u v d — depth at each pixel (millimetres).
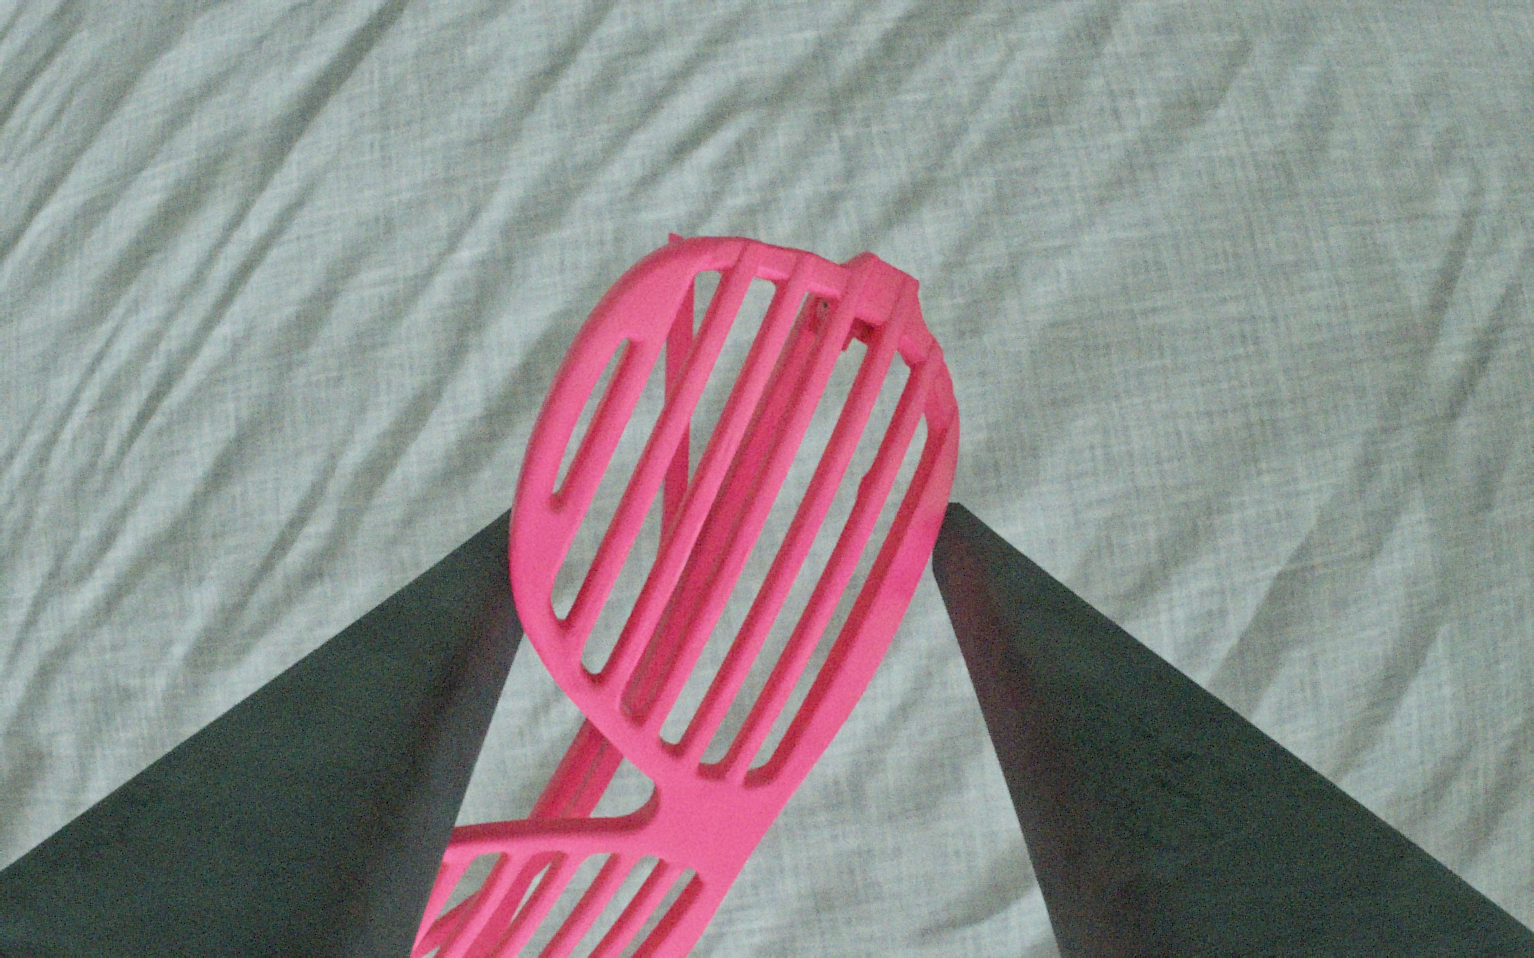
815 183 281
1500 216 273
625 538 117
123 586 274
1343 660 258
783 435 123
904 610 134
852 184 280
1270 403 269
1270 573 263
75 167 293
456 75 290
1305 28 283
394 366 279
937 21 286
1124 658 96
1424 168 276
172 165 291
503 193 284
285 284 283
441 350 279
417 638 98
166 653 271
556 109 287
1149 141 279
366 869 68
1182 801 72
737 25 288
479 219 283
